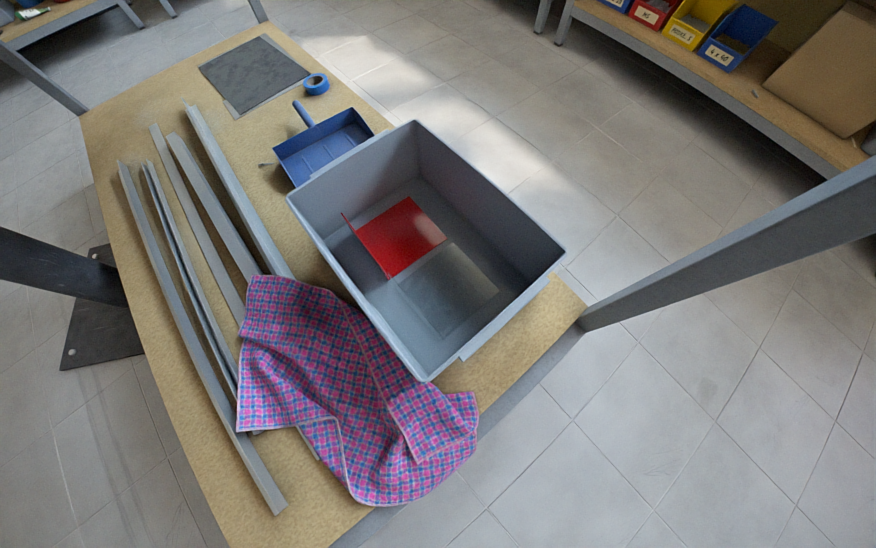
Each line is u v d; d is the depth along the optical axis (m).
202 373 0.477
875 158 0.143
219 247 0.607
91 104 1.135
